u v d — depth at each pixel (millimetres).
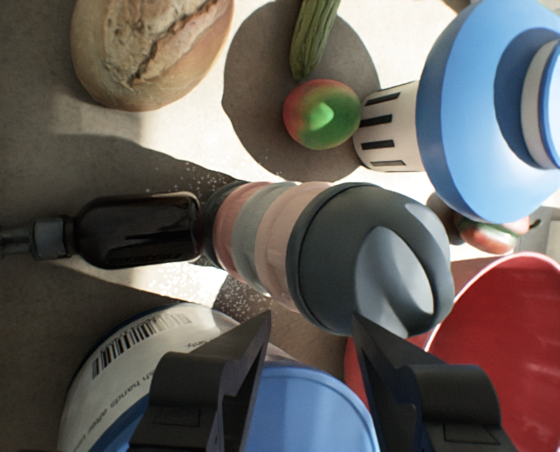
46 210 292
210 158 350
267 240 236
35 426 304
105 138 306
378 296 186
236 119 358
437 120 275
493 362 482
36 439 305
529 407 449
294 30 378
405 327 197
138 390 207
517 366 466
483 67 263
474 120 267
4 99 272
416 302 199
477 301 478
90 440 196
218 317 313
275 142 380
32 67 278
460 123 269
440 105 271
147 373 221
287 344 413
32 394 300
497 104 263
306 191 244
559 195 2388
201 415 98
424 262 169
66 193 297
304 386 215
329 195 208
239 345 133
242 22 351
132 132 316
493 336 482
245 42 355
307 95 318
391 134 374
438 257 172
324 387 223
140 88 262
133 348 261
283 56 375
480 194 290
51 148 289
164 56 252
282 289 244
